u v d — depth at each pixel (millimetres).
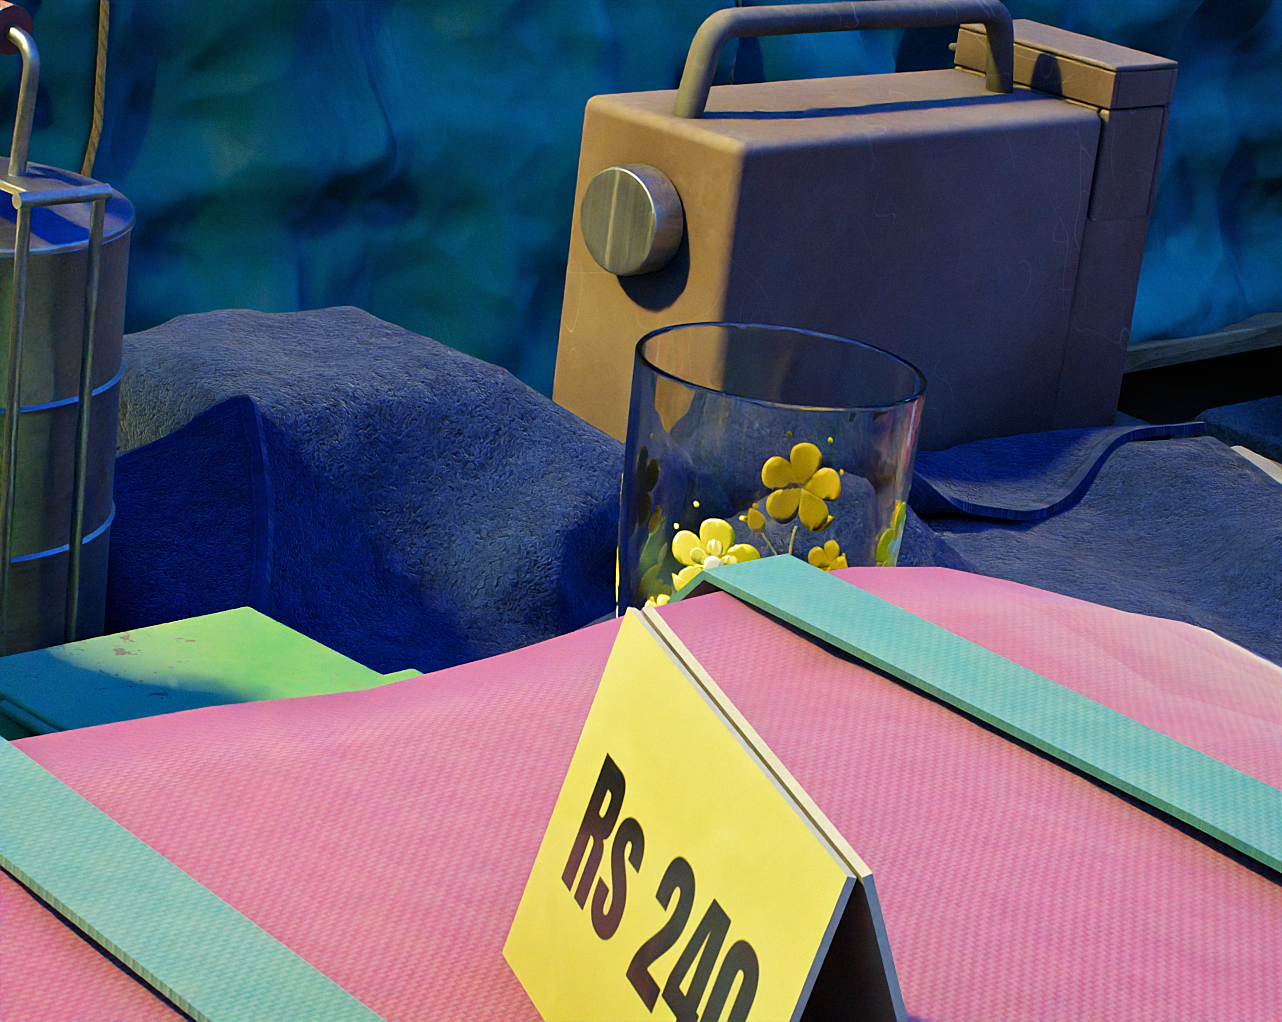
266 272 2855
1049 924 454
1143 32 3645
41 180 985
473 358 1214
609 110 1319
